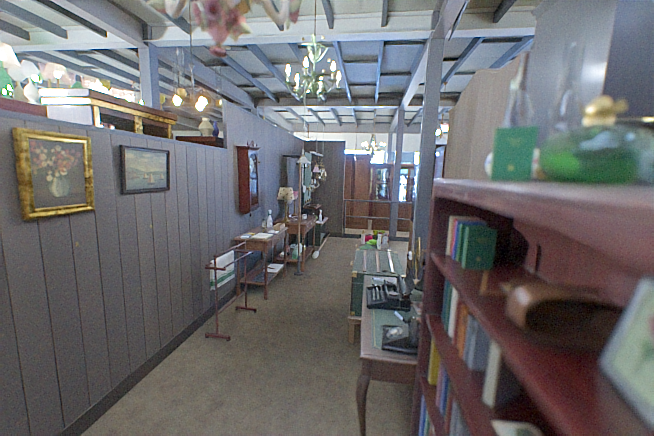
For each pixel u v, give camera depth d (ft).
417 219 11.263
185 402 6.514
